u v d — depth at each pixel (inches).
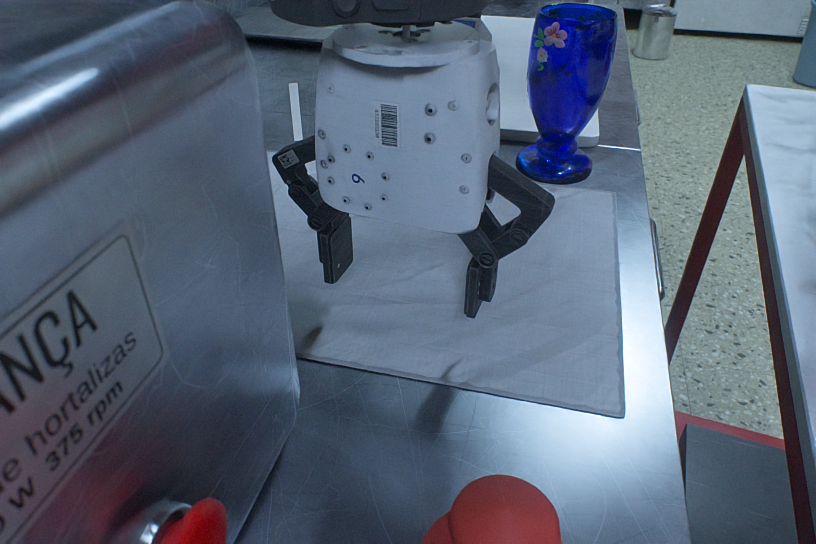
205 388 8.52
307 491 12.51
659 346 16.09
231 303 8.89
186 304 7.72
